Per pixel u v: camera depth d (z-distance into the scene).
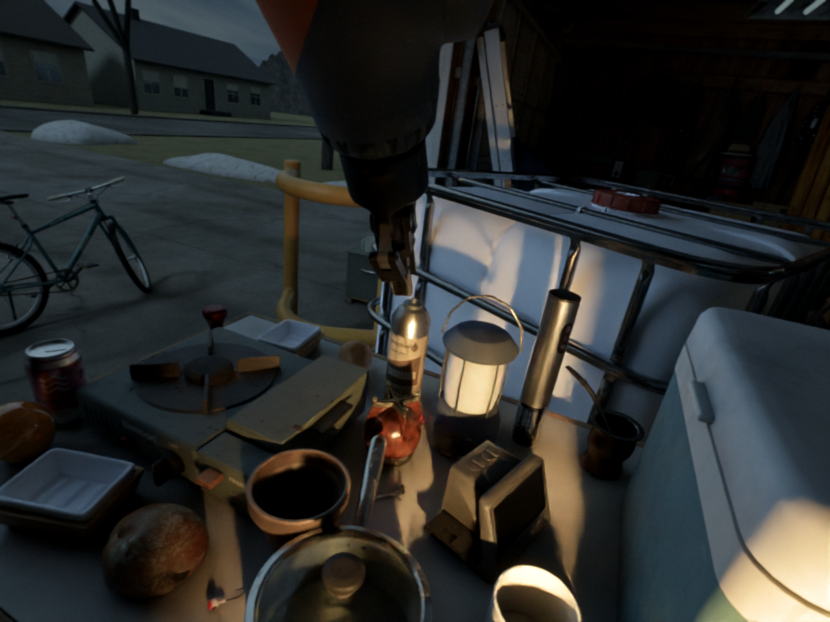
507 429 0.786
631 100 4.797
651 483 0.509
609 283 0.841
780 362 0.392
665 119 4.554
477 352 0.618
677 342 0.773
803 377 0.369
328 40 0.262
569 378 0.930
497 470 0.544
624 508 0.613
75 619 0.426
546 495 0.573
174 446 0.558
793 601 0.237
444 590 0.498
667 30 4.451
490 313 1.025
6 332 2.402
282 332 0.943
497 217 1.074
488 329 0.658
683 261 0.687
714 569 0.286
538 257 0.953
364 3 0.241
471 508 0.534
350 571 0.367
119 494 0.519
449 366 0.670
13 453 0.556
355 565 0.373
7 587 0.445
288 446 0.562
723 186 4.453
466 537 0.537
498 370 0.637
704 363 0.445
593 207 1.328
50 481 0.538
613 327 0.833
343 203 1.803
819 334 0.474
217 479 0.522
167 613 0.440
